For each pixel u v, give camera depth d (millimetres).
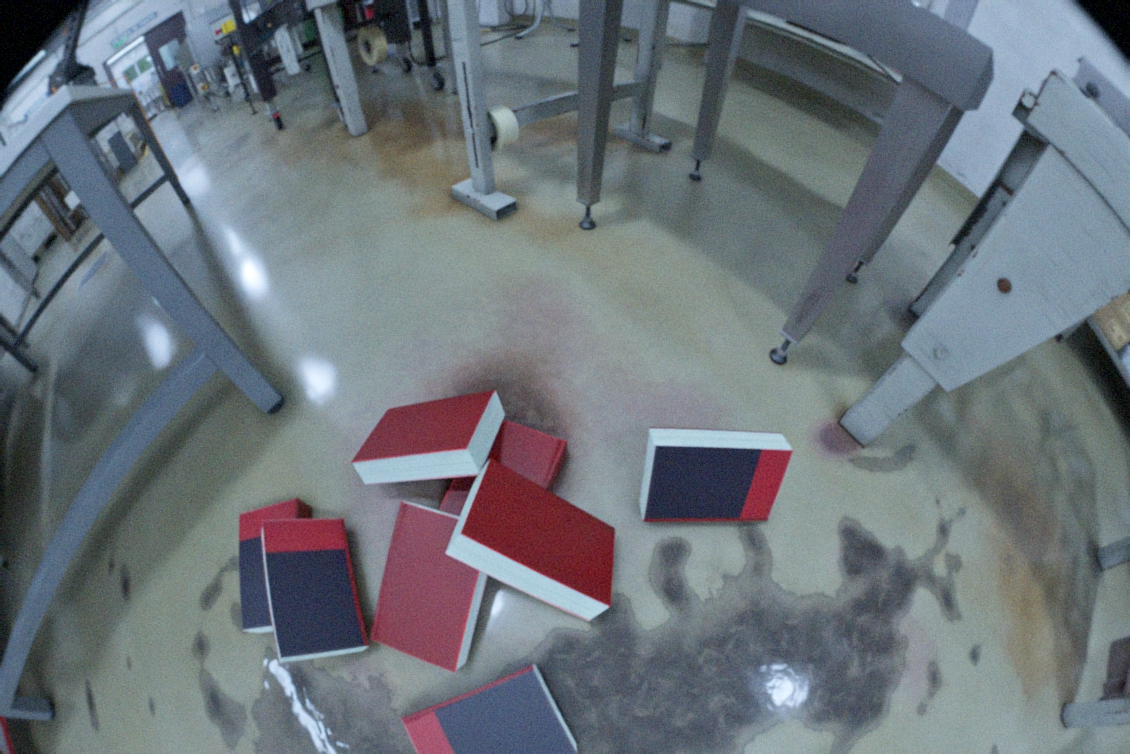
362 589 593
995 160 963
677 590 609
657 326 782
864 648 574
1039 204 198
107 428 686
